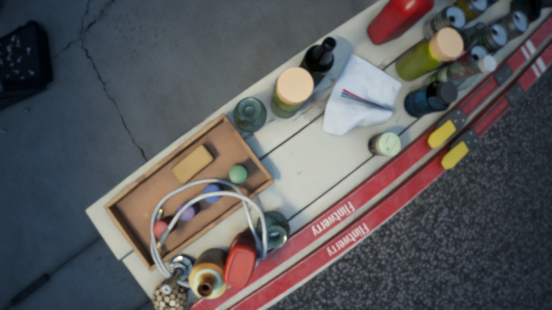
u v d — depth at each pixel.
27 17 1.468
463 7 0.657
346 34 0.736
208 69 1.464
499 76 0.697
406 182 0.696
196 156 0.678
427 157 0.724
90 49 1.463
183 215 0.633
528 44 0.714
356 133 0.725
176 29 1.472
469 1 0.635
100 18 1.471
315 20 1.482
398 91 0.728
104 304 1.405
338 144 0.723
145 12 1.474
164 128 1.449
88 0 1.476
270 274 0.708
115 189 0.712
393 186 0.720
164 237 0.619
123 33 1.468
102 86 1.455
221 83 1.462
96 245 1.419
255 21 1.477
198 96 1.458
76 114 1.447
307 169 0.720
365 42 0.735
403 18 0.572
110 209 0.670
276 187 0.717
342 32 0.736
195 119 1.453
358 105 0.692
